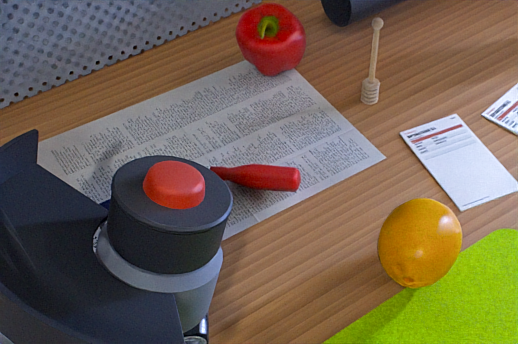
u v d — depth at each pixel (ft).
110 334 1.534
